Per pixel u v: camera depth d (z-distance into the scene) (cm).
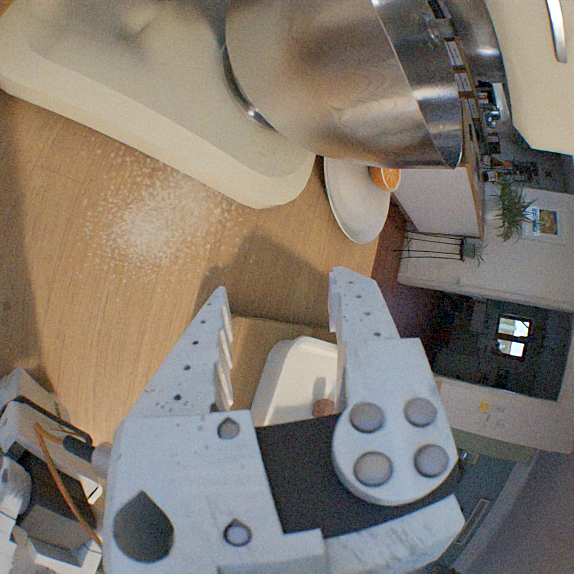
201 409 5.8
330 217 37.4
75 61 10.0
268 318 31.6
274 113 15.2
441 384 234.1
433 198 207.1
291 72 11.3
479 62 9.7
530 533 109.4
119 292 19.3
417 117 10.4
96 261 17.7
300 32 9.1
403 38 19.2
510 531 157.3
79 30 9.0
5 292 12.5
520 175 339.3
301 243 33.8
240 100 19.6
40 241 14.2
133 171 18.5
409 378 5.1
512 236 219.8
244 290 28.5
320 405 34.0
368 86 10.0
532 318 428.4
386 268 271.2
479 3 6.3
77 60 10.1
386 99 10.2
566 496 90.3
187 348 7.7
